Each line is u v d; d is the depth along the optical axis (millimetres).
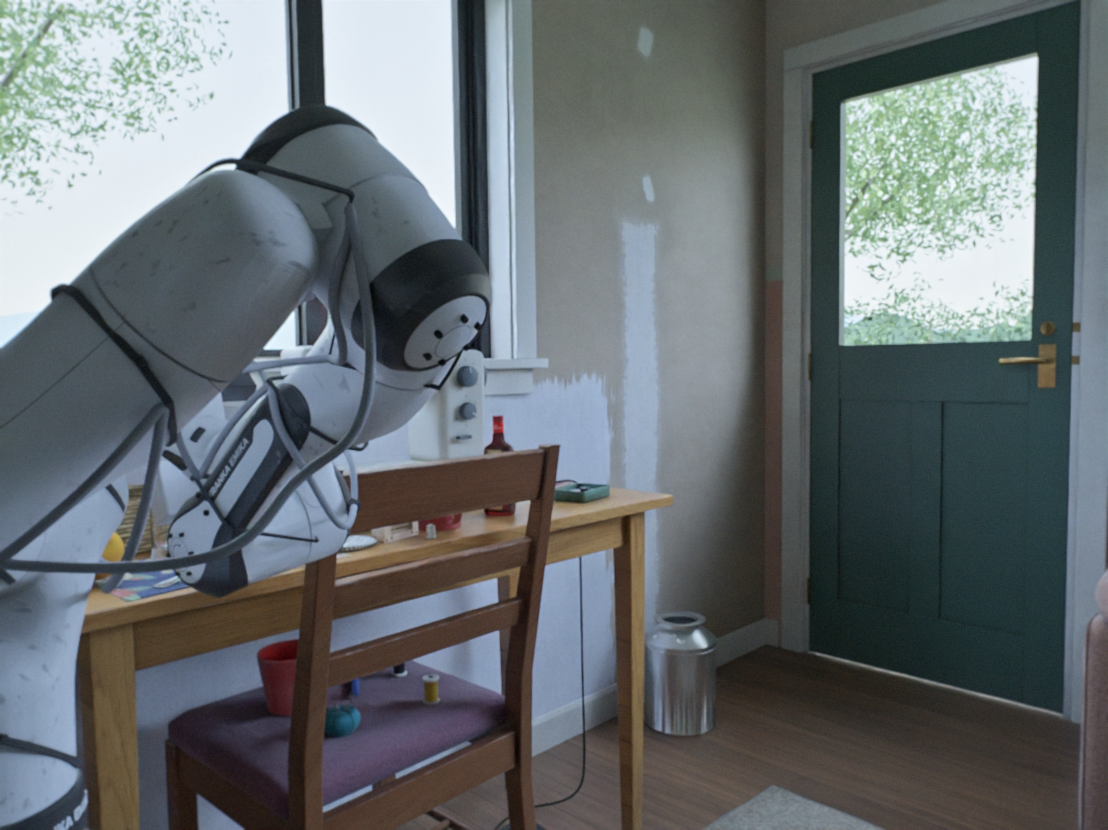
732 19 2687
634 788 1681
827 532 2776
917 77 2496
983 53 2365
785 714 2356
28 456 483
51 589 569
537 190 2083
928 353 2516
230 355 513
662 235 2458
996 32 2339
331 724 1229
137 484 1423
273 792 1104
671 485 2532
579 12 2171
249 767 1162
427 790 1219
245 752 1200
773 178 2844
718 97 2644
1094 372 2201
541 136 2087
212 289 484
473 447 1570
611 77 2270
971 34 2385
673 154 2484
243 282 490
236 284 489
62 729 562
